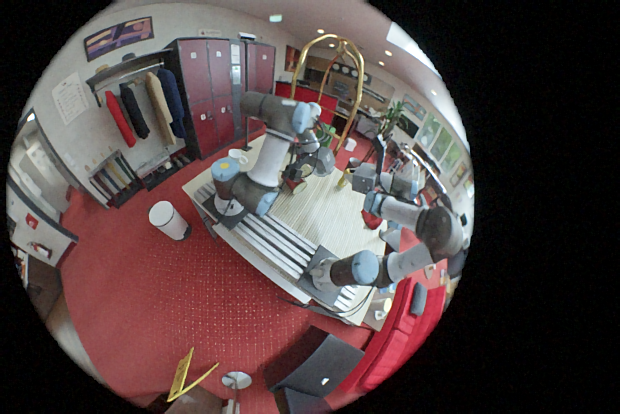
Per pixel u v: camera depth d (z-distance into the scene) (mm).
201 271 1151
